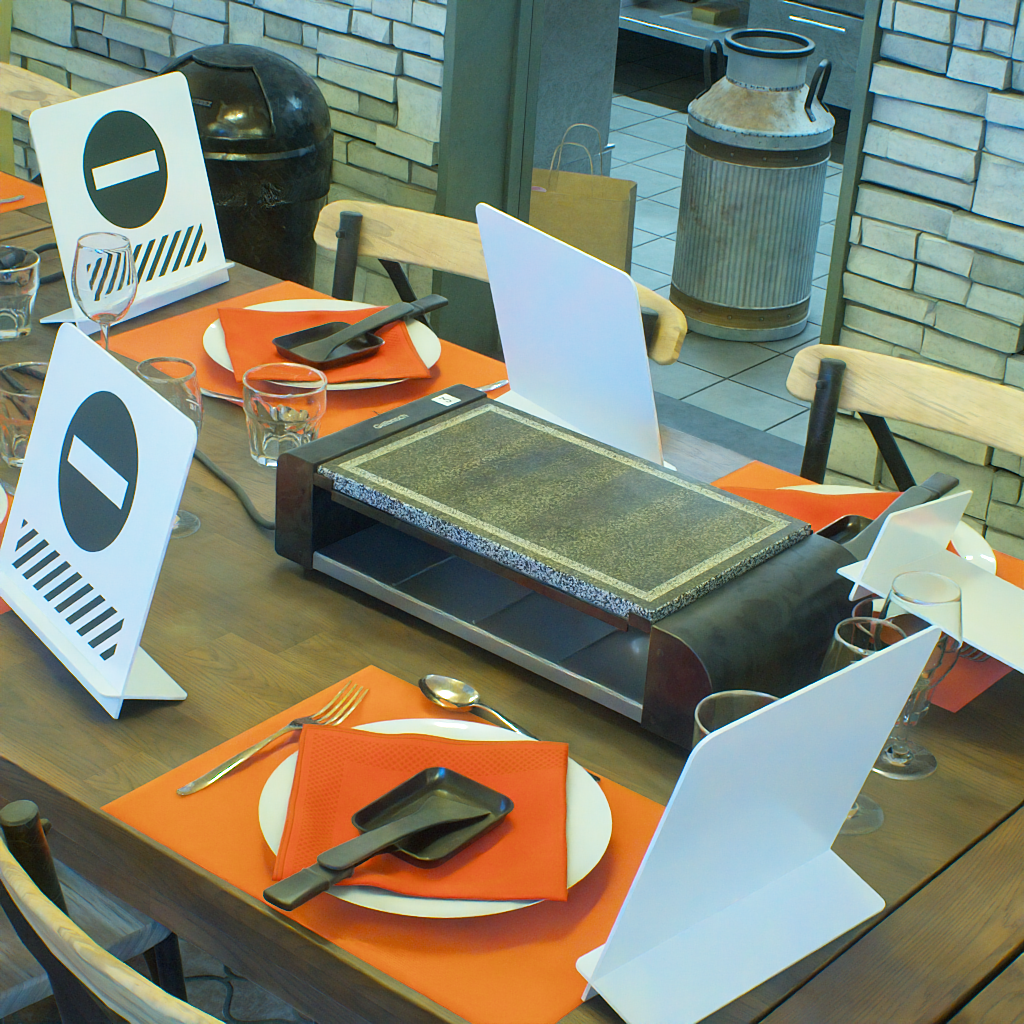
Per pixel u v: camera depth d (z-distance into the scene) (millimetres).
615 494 1964
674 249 5233
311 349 2467
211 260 2665
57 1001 1606
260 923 1591
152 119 2580
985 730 1874
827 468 3948
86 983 1438
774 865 1606
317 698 1847
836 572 1898
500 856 1643
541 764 1736
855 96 3670
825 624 1872
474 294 4483
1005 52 3498
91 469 1853
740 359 4648
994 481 3738
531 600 1960
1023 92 3515
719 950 1559
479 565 1880
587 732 1828
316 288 4647
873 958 1585
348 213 2668
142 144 2568
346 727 1759
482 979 1533
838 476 3930
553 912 1607
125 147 2546
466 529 1884
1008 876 1687
